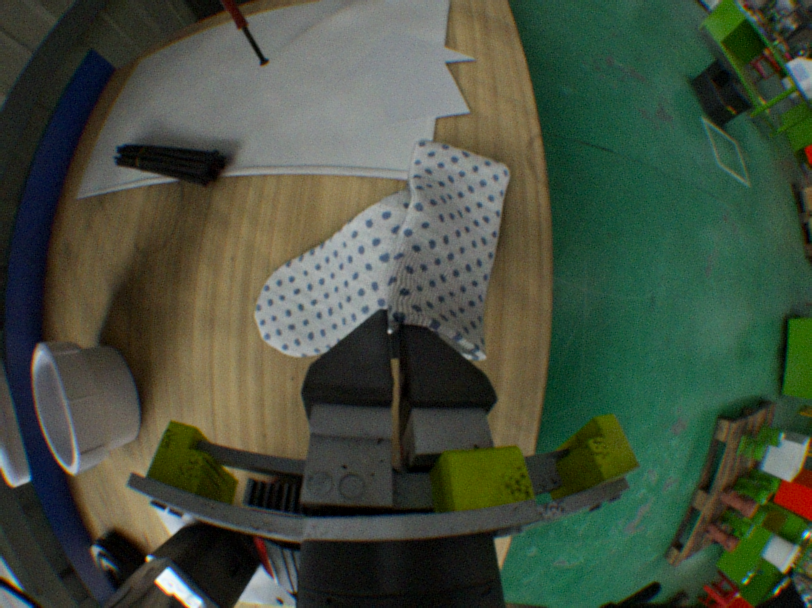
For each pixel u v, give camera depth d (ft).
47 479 0.463
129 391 0.577
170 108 0.652
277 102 0.630
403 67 0.619
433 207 0.462
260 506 0.214
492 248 0.549
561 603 2.902
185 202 0.631
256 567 0.540
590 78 3.400
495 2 0.645
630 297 3.206
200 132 0.636
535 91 3.401
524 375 0.583
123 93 0.685
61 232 0.664
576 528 3.036
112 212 0.646
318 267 0.576
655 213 3.249
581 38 3.464
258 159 0.621
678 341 3.136
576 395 3.170
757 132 3.232
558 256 3.267
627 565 2.889
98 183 0.654
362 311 0.497
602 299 3.221
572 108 3.372
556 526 3.057
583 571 2.950
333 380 0.240
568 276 3.251
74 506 0.576
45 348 0.339
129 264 0.630
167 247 0.626
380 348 0.305
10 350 0.420
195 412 0.600
